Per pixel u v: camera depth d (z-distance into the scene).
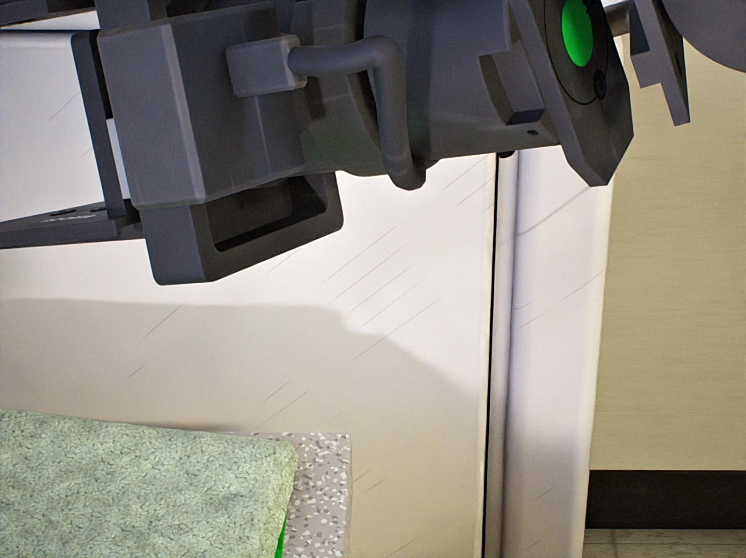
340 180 0.802
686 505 2.001
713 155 1.717
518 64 0.377
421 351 0.864
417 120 0.390
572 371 0.871
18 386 0.879
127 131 0.353
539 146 0.393
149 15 0.405
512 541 0.946
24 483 0.710
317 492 0.731
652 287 1.816
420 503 0.927
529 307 0.848
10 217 0.816
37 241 0.443
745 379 1.891
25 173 0.801
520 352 0.866
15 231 0.446
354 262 0.831
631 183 1.738
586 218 0.814
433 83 0.381
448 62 0.377
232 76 0.355
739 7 0.367
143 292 0.842
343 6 0.391
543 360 0.867
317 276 0.836
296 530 0.709
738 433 1.939
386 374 0.873
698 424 1.931
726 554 1.986
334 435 0.766
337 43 0.390
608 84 0.403
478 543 0.946
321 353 0.865
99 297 0.844
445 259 0.829
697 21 0.370
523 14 0.369
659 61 0.368
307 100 0.398
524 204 0.814
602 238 0.824
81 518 0.691
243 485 0.705
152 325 0.855
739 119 1.692
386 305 0.846
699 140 1.707
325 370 0.871
